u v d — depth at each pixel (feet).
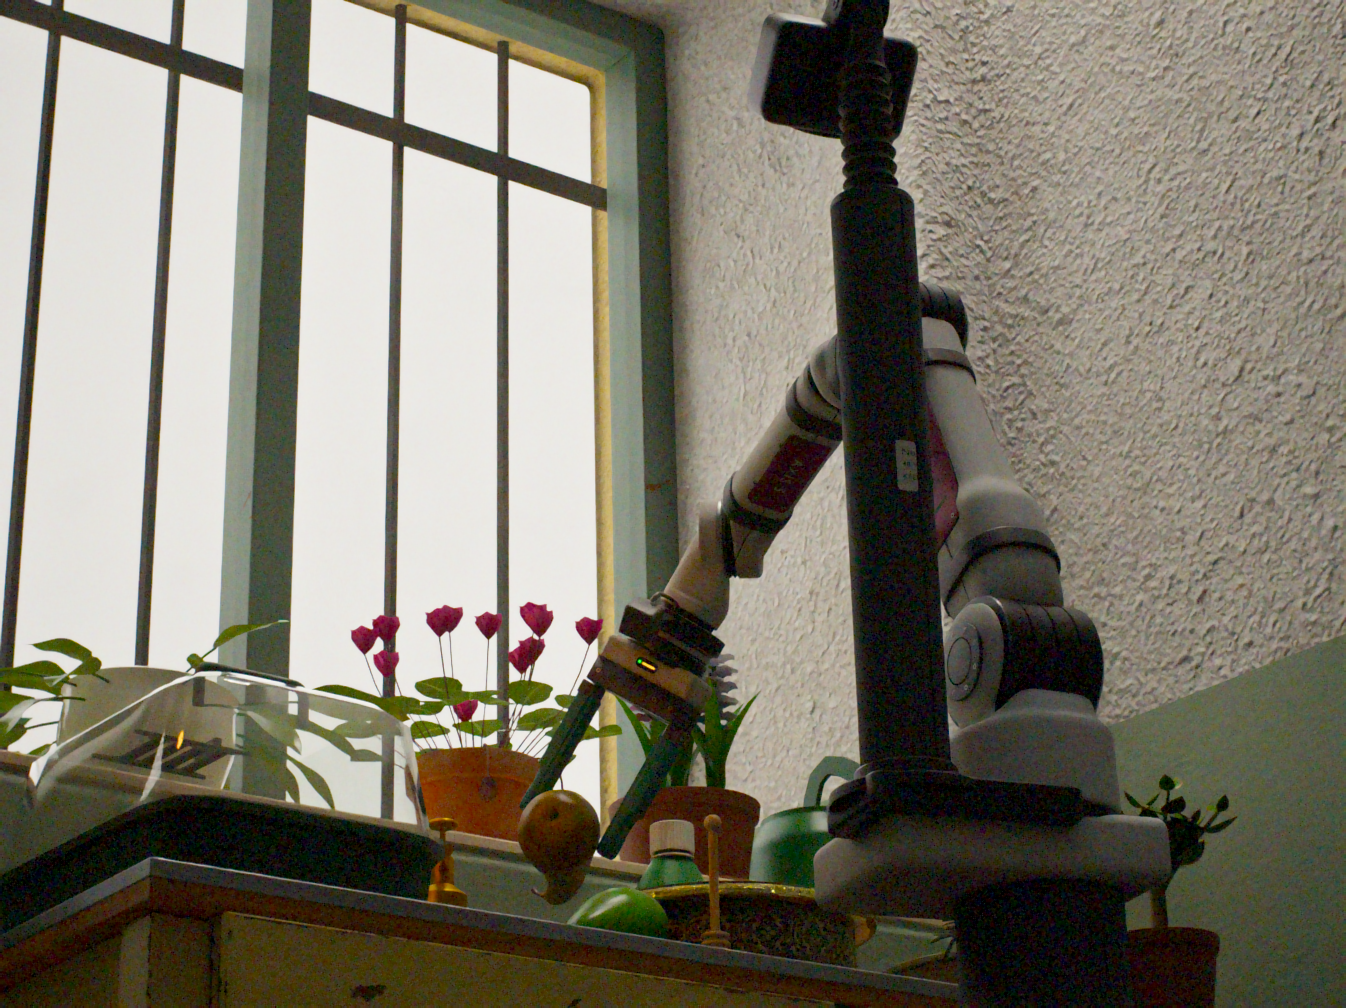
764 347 9.940
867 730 5.234
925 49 9.643
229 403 9.382
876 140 5.726
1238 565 8.178
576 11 10.710
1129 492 8.627
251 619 8.914
